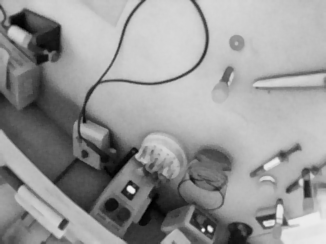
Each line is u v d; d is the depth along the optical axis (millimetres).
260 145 295
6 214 349
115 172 507
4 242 294
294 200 324
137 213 393
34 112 509
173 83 301
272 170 310
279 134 271
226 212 424
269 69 229
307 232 351
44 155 468
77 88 399
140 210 400
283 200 335
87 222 246
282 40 202
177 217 441
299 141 261
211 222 438
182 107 319
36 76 420
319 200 257
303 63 205
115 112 390
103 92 373
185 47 261
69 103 440
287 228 368
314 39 183
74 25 312
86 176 501
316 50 189
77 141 429
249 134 293
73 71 376
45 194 236
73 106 440
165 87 311
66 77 395
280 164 297
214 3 212
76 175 488
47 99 474
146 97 337
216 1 210
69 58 361
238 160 330
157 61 291
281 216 304
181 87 299
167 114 339
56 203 238
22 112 488
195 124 327
